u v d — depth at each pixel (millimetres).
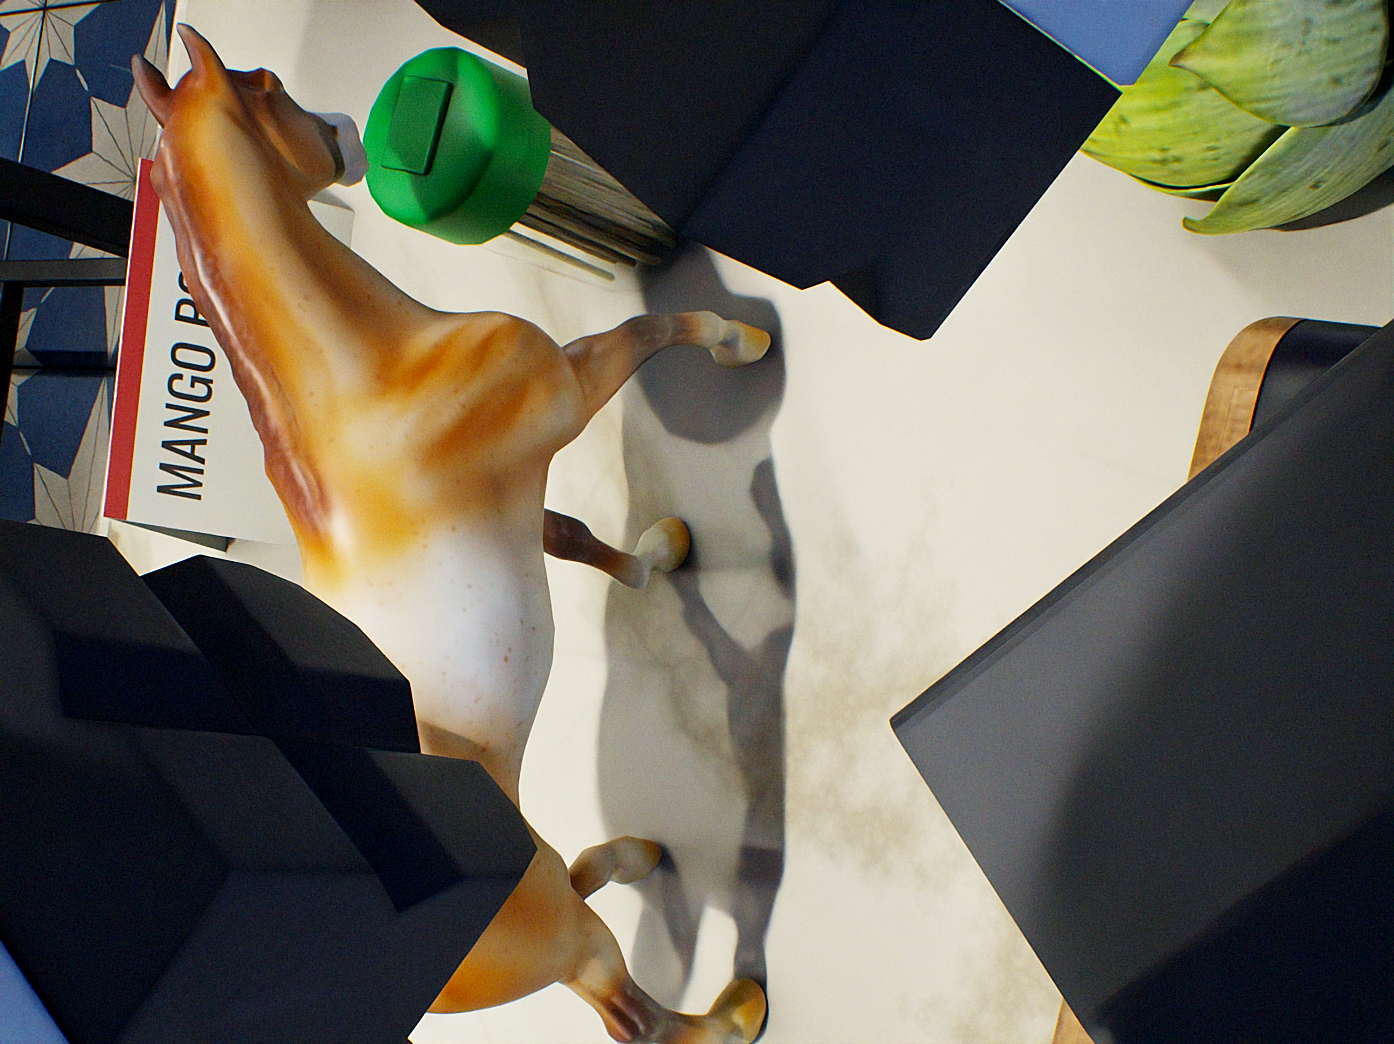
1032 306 485
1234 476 242
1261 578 237
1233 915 227
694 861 522
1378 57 383
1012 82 66
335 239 437
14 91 1948
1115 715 241
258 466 598
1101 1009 231
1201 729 235
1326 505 235
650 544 525
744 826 515
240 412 595
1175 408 462
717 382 534
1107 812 238
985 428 489
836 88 61
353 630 89
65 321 1871
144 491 580
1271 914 225
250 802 73
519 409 446
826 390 515
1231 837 230
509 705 432
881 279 69
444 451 433
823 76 61
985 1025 473
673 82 62
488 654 428
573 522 497
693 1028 486
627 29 63
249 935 72
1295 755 229
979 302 493
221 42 655
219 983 72
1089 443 473
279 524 601
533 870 437
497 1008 553
